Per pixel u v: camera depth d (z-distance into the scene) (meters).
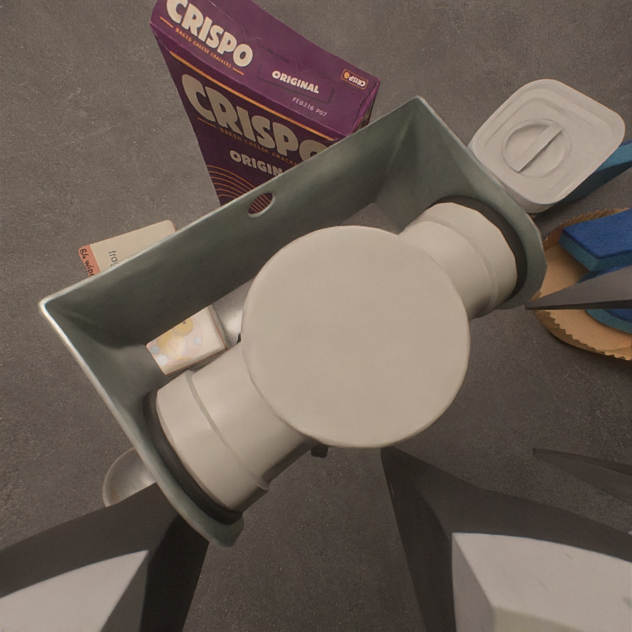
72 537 0.075
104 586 0.062
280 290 0.084
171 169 0.480
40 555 0.073
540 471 0.427
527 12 0.578
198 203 0.472
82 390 0.405
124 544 0.071
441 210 0.101
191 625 0.367
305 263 0.086
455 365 0.083
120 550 0.070
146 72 0.509
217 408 0.077
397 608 0.382
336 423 0.077
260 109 0.274
